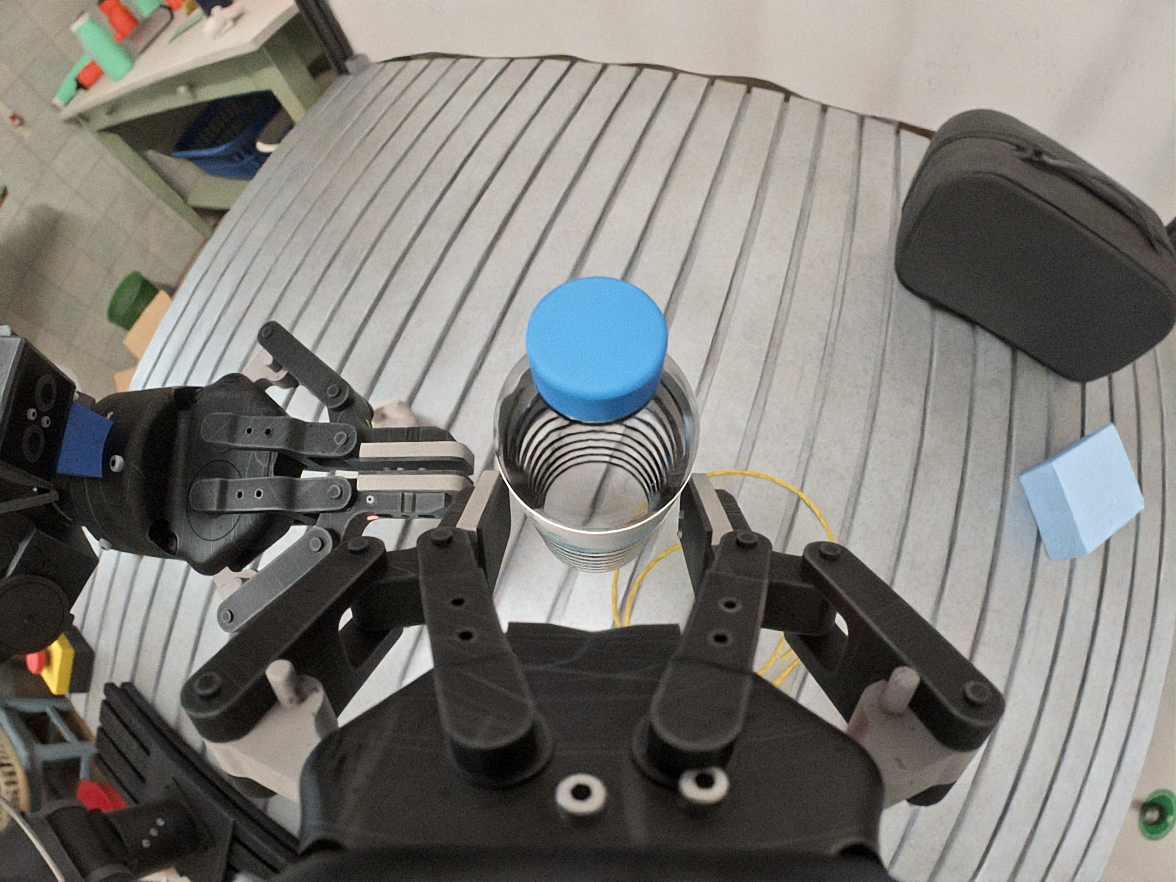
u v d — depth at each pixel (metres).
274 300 0.510
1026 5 0.269
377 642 0.103
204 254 0.567
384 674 0.371
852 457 0.379
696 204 0.472
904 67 0.415
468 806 0.052
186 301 0.544
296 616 0.082
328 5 0.550
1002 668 0.307
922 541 0.351
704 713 0.058
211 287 0.540
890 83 0.442
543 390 0.096
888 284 0.434
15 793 0.557
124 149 1.072
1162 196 0.331
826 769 0.055
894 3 0.344
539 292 0.460
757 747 0.061
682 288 0.457
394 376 0.453
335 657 0.087
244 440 0.161
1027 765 0.274
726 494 0.145
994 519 0.345
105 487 0.137
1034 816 0.255
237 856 0.289
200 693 0.058
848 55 0.429
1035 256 0.286
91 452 0.134
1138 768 0.238
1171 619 0.276
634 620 0.364
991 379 0.381
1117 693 0.271
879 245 0.435
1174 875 0.194
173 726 0.371
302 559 0.153
